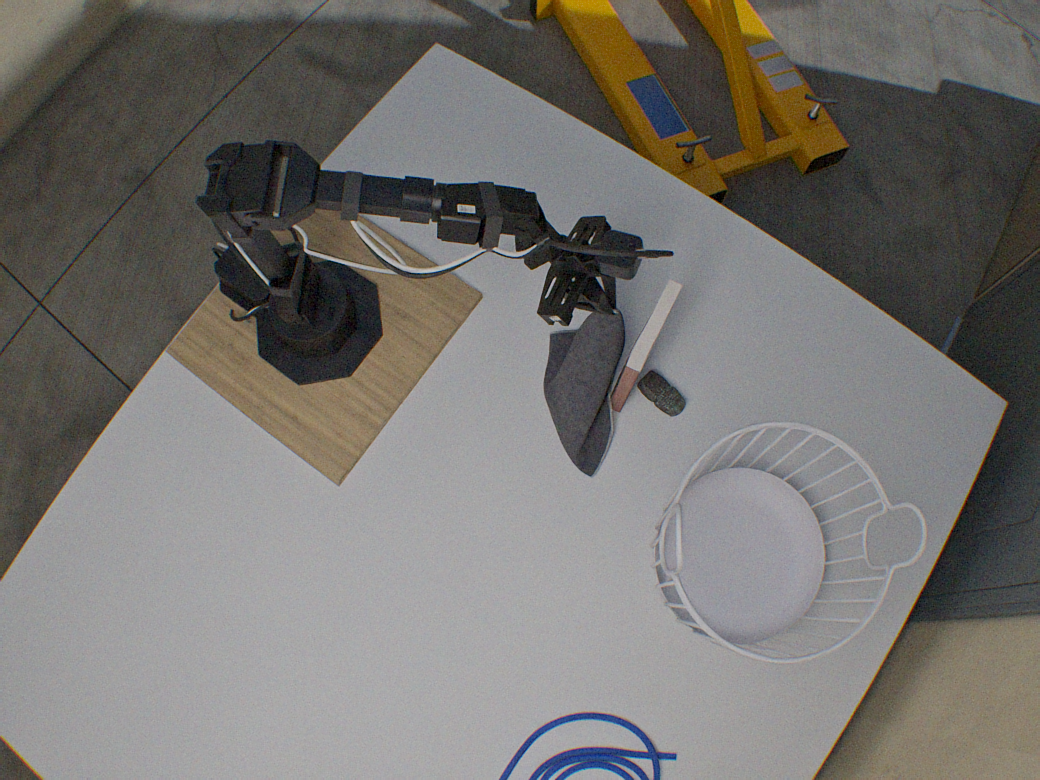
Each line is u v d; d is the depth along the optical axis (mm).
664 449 1221
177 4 2369
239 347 1245
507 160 1362
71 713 1089
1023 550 1016
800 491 1141
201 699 1105
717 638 889
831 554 1175
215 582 1157
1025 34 2394
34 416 1963
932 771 883
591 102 2240
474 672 1125
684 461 1216
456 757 1090
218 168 846
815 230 2130
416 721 1104
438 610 1151
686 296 1293
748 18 2226
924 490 1203
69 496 1189
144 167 2181
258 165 832
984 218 2158
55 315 2047
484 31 2315
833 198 2161
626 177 1355
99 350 2018
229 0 2367
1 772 1686
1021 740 749
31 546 1164
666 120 2109
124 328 2036
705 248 1318
